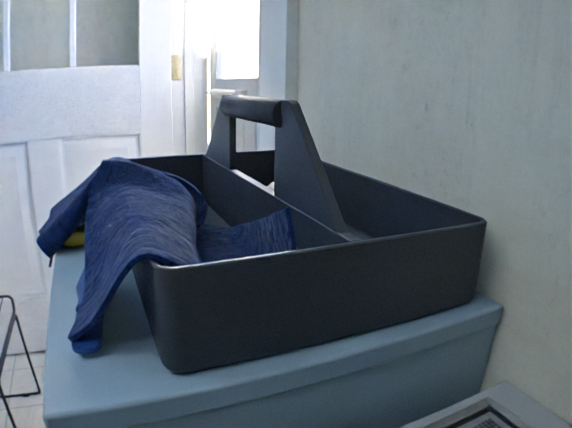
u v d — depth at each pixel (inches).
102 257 12.38
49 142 54.55
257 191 16.72
